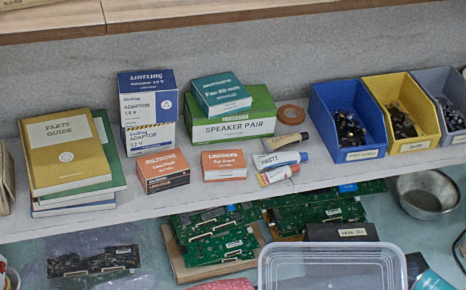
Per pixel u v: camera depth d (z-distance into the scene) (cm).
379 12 127.9
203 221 133.7
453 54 141.7
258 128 124.5
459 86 134.5
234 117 121.0
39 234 106.5
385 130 121.7
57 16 87.9
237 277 133.2
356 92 132.3
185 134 126.0
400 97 136.9
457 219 149.1
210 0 93.6
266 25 122.2
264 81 131.4
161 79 114.0
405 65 139.8
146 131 117.1
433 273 127.0
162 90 111.6
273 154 119.5
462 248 139.5
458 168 162.6
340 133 126.5
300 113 131.4
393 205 151.4
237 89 121.4
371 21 128.8
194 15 90.3
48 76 116.1
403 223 147.2
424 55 139.4
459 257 140.5
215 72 126.3
